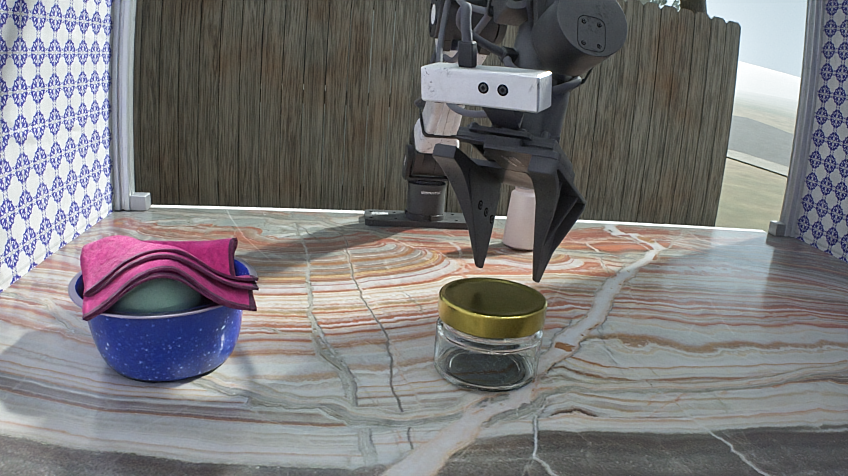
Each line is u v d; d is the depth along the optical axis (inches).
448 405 17.66
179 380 17.50
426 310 24.70
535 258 18.64
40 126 25.05
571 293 27.84
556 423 16.98
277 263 28.94
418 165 35.54
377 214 38.28
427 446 15.55
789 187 43.38
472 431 16.38
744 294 29.23
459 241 35.07
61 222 28.32
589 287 28.83
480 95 15.25
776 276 32.83
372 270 29.02
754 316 26.17
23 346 17.93
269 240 32.53
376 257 31.03
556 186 16.48
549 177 16.14
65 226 28.86
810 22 39.28
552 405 17.97
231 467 13.81
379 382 18.70
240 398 16.97
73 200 29.77
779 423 16.88
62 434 13.78
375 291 26.35
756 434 16.32
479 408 17.60
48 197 26.60
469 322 17.81
